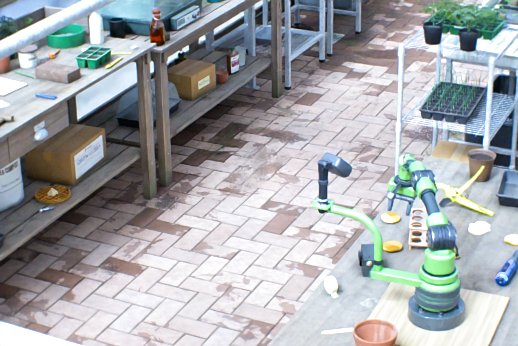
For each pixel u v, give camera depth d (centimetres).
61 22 228.1
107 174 588.5
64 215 605.1
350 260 395.2
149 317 513.9
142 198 622.4
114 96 718.0
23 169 595.3
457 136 693.2
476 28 553.1
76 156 575.2
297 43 853.2
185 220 598.4
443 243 344.7
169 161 631.7
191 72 684.9
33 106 514.7
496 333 351.8
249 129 706.4
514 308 364.7
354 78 784.4
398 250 399.5
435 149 596.9
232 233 585.5
